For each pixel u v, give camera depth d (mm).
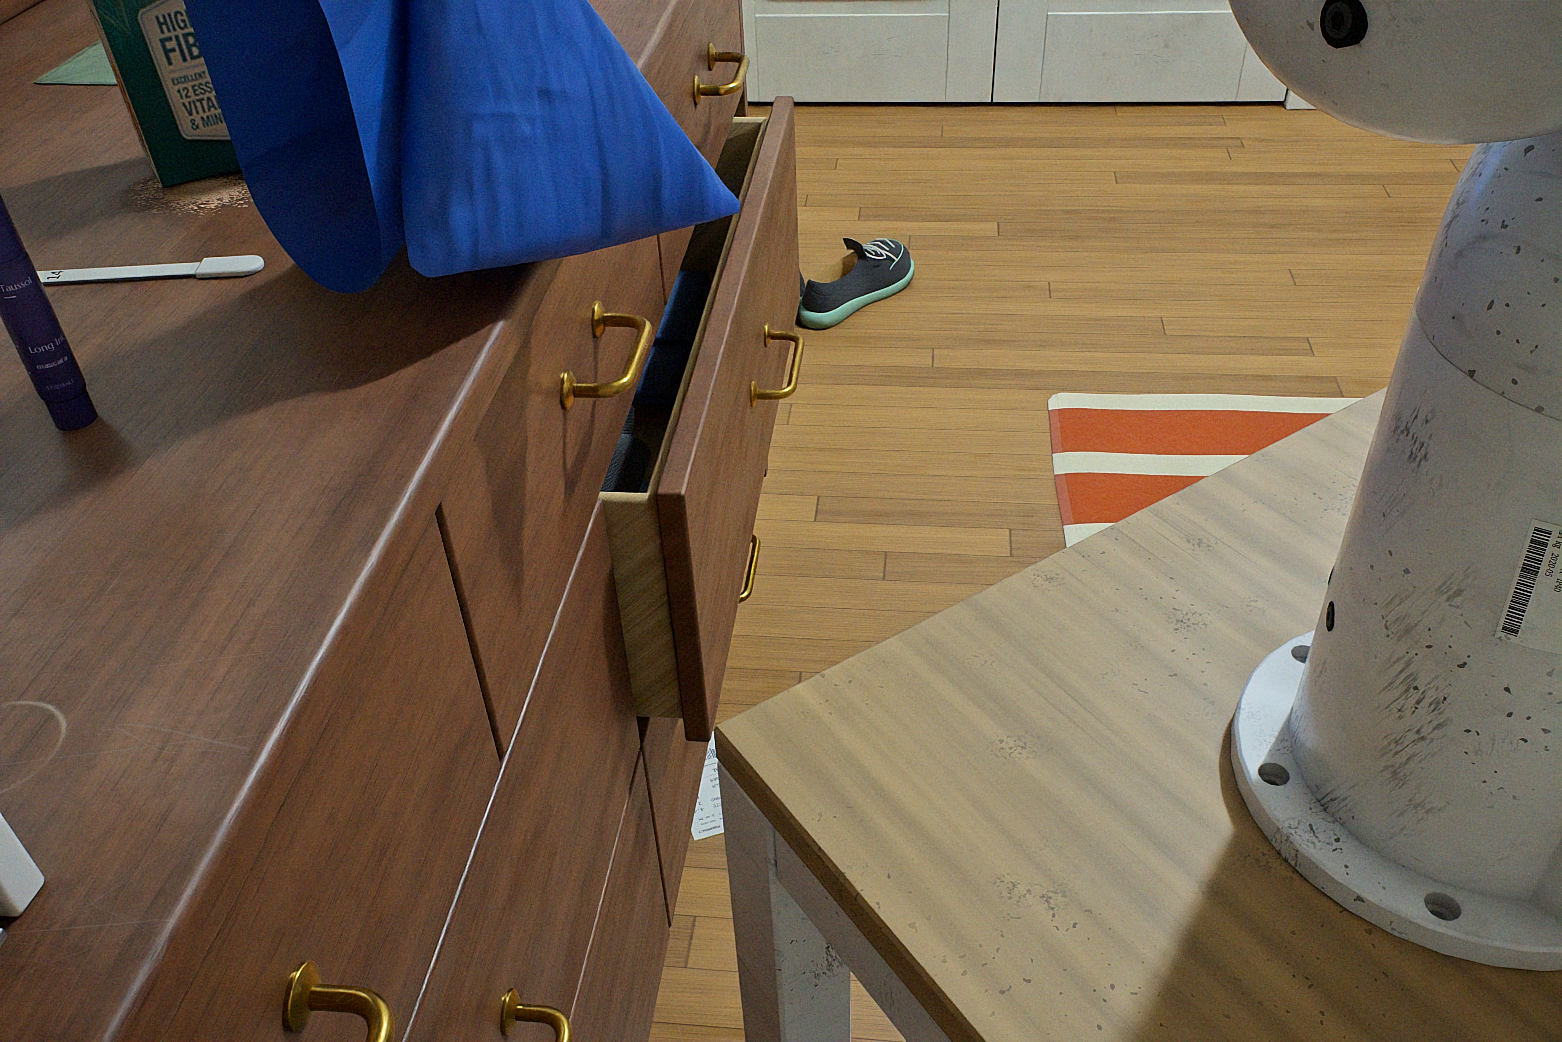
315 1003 427
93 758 365
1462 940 346
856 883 375
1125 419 1932
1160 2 2733
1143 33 2769
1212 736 414
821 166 2694
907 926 364
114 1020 304
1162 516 500
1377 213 2428
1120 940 358
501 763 638
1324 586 466
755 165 1180
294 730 377
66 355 480
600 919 842
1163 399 1971
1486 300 280
